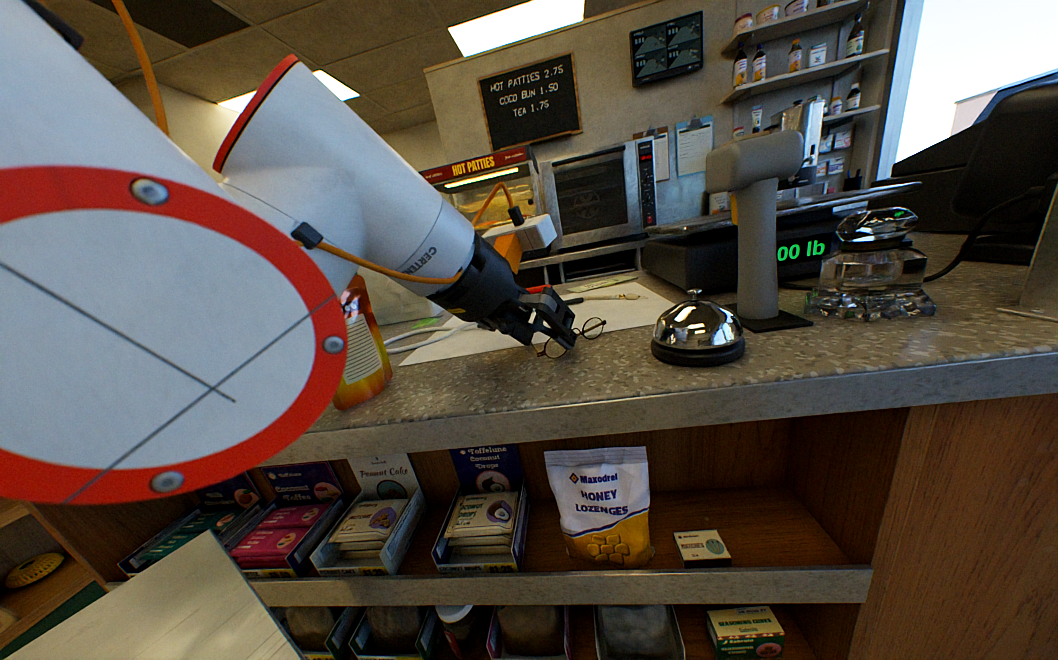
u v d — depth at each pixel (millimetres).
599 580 355
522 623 463
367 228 198
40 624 1043
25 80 68
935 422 253
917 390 232
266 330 86
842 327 298
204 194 75
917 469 271
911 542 298
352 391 339
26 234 62
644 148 1588
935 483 273
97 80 82
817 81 1894
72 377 68
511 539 407
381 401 341
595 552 366
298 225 168
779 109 1959
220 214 77
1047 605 307
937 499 278
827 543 359
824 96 1915
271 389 89
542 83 2028
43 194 62
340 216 182
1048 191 263
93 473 71
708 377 260
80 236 65
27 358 64
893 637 345
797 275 492
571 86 2018
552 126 2106
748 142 304
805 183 1710
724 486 453
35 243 62
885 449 278
